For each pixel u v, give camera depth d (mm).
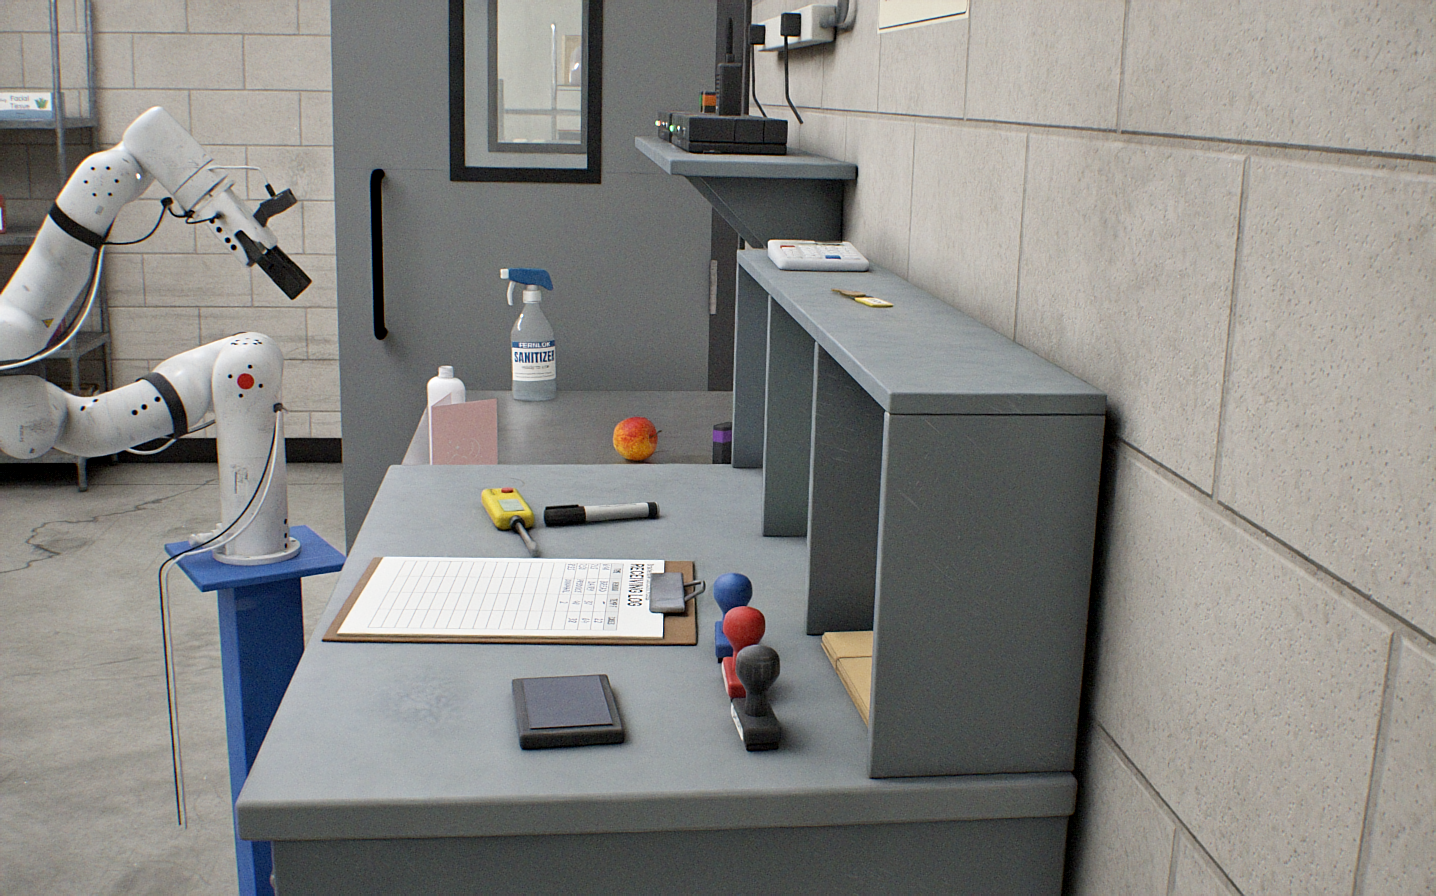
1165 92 923
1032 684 1037
